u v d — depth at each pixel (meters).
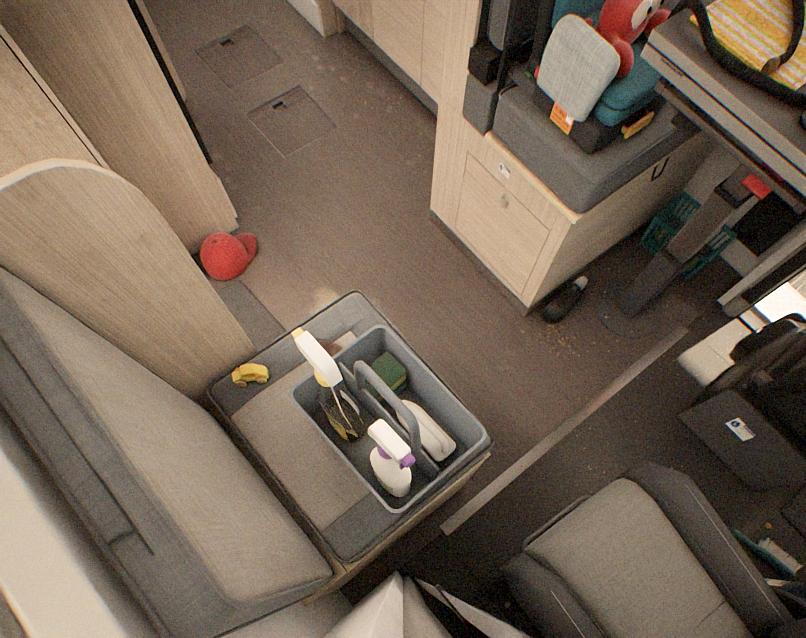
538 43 0.863
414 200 1.480
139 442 0.370
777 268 1.215
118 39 0.871
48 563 0.251
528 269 1.229
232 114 1.524
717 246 1.483
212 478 0.467
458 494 1.242
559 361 1.363
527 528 1.225
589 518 0.747
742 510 1.274
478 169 1.130
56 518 0.332
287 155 1.498
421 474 0.717
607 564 0.718
